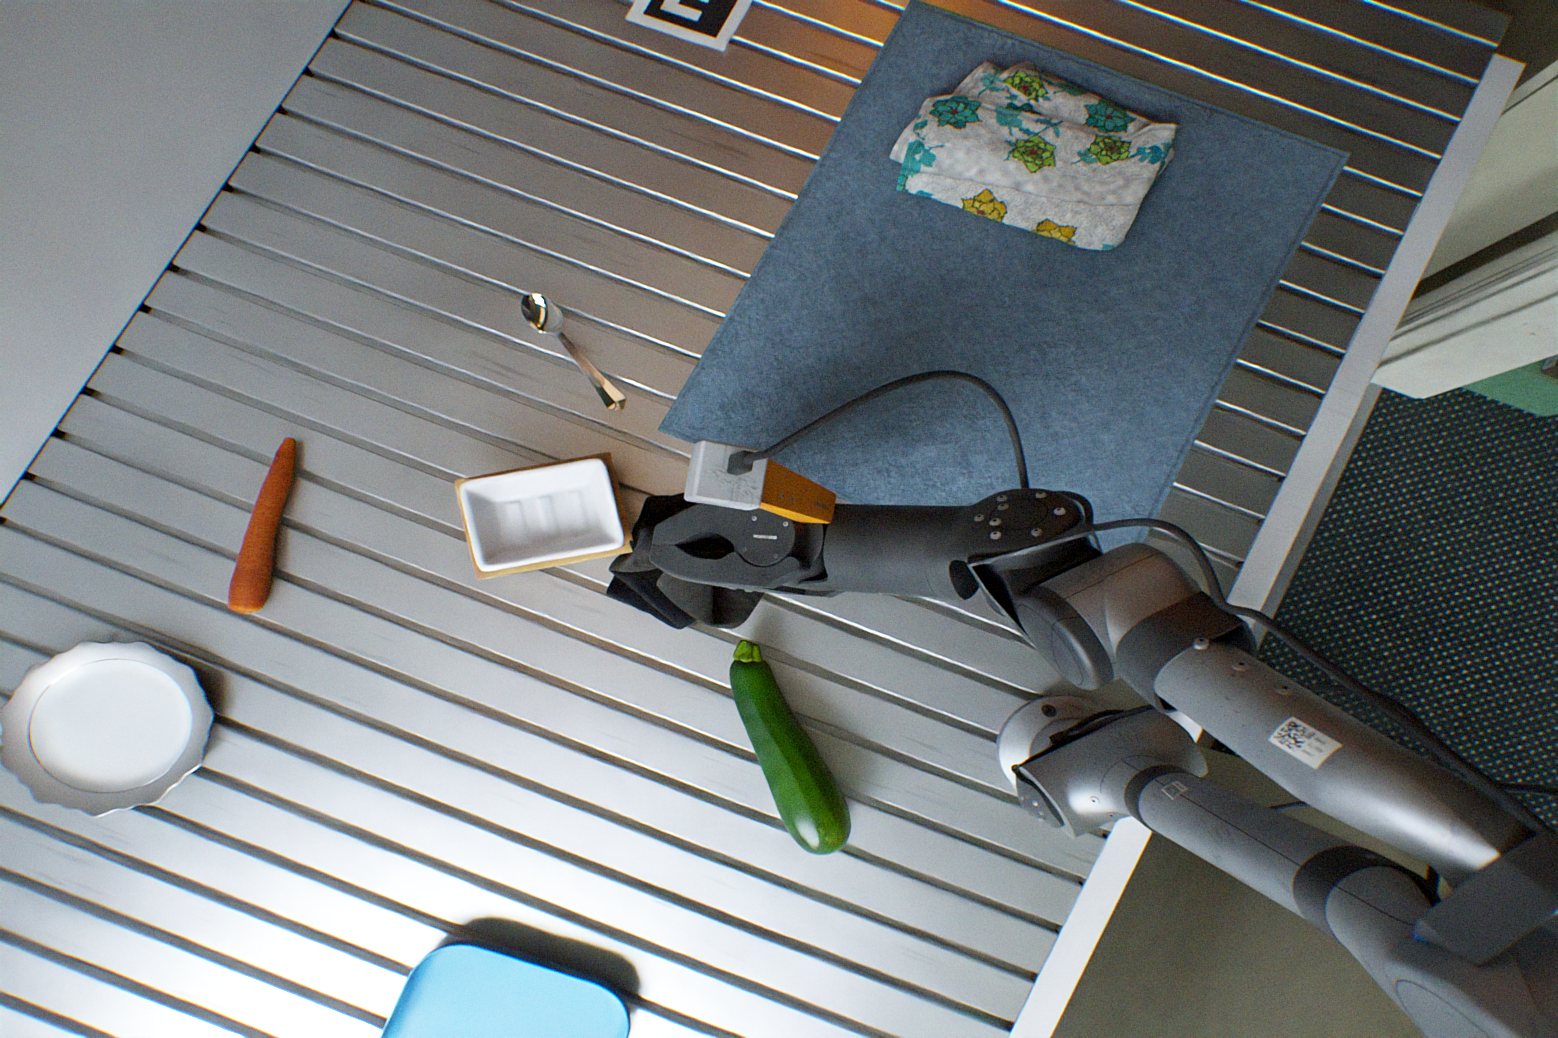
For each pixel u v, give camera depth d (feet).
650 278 2.566
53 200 2.131
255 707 2.390
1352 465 5.517
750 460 1.417
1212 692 1.189
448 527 2.502
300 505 2.461
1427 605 5.416
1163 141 2.483
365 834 2.392
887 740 2.417
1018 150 2.510
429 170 2.592
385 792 2.370
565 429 2.504
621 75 2.643
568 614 2.440
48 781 2.308
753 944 2.342
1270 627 1.208
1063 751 2.068
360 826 2.357
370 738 2.386
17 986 2.288
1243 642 1.352
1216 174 2.638
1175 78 2.683
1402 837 0.977
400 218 2.572
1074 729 2.159
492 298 2.548
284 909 2.326
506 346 2.532
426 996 2.302
